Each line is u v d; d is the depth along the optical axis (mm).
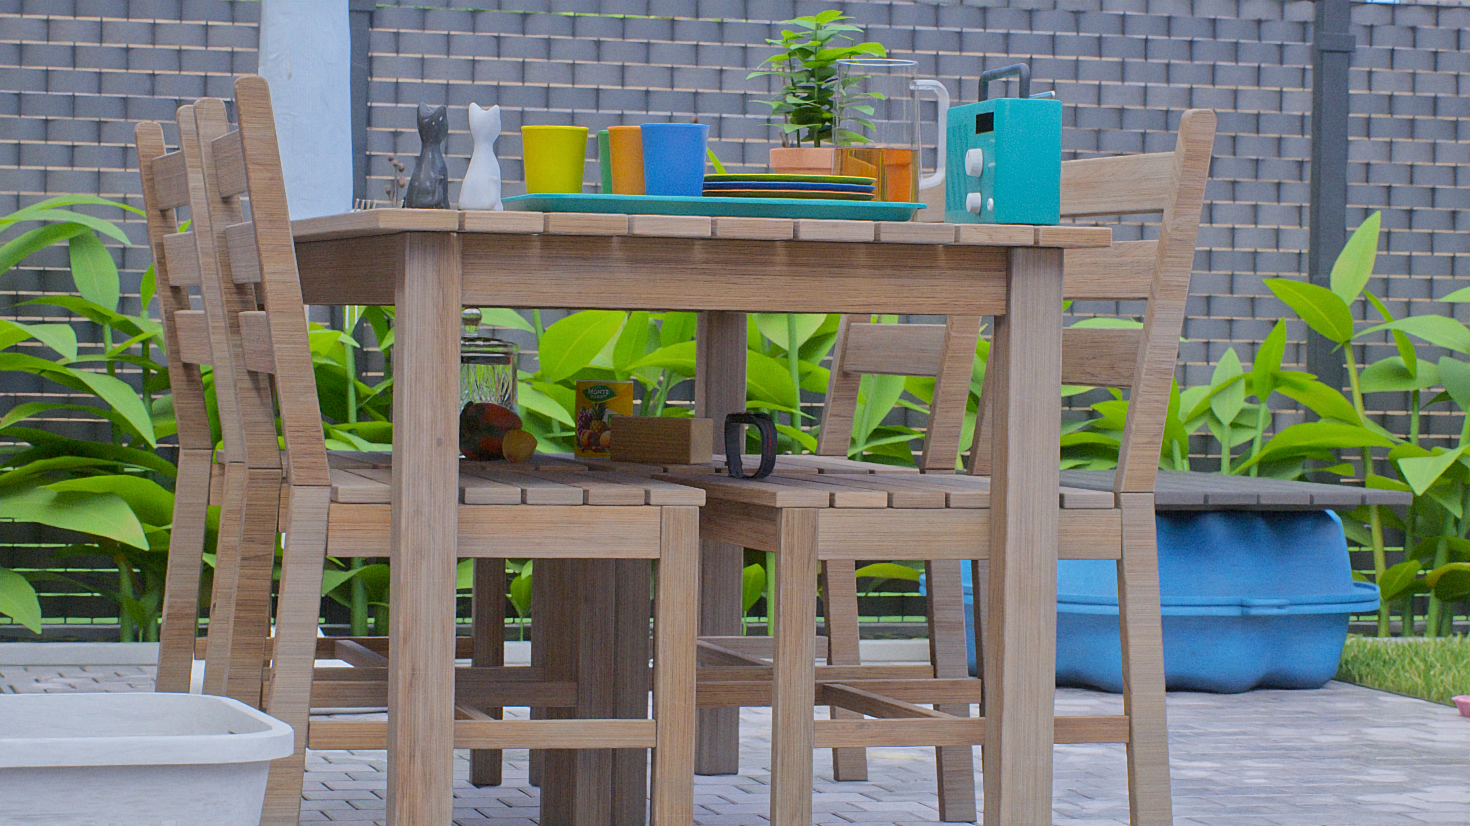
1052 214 4109
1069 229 4058
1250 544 6628
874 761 5520
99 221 6851
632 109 7498
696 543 4115
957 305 4090
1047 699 4113
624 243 3989
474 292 3948
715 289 4017
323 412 7213
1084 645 6612
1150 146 7797
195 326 4825
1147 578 4254
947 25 7671
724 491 4280
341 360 7086
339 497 4023
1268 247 7871
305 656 4018
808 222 3980
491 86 7426
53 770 3294
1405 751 5785
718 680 4764
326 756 5451
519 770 5326
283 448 7008
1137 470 4247
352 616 7114
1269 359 7540
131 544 6916
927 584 4851
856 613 5270
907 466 7496
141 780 3321
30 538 7209
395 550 3946
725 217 3958
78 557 7233
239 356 4429
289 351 4006
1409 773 5498
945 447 4838
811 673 4130
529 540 4074
